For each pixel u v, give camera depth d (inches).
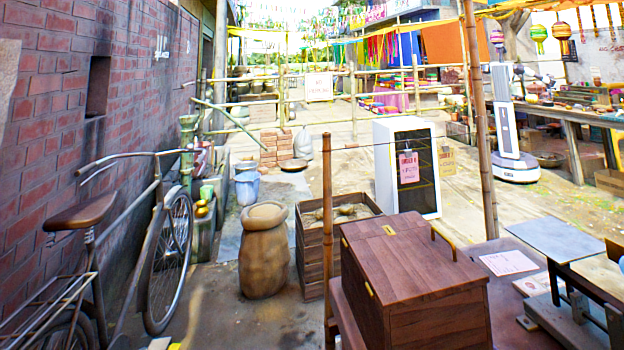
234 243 105.92
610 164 148.26
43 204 52.97
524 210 120.77
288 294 82.14
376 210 93.88
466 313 27.94
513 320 31.91
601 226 107.87
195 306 79.30
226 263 95.65
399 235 36.09
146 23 103.97
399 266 30.77
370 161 184.47
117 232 83.29
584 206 122.02
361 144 221.36
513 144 148.87
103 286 75.65
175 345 68.37
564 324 29.37
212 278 89.40
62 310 38.76
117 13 81.29
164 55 125.71
